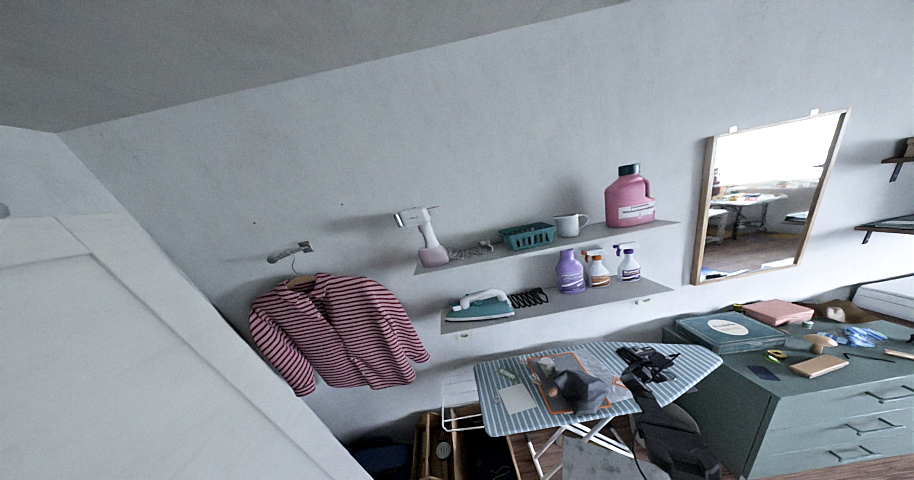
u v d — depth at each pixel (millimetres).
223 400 414
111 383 303
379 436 1416
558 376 877
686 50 718
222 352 431
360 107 734
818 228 994
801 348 902
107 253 333
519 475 1151
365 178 819
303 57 615
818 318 1019
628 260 919
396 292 1013
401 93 724
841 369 799
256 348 1096
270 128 744
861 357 824
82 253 311
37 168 665
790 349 907
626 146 821
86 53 473
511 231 876
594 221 928
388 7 515
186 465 343
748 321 1003
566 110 767
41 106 594
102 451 279
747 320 1010
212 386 406
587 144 812
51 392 261
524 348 1186
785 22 703
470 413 1315
